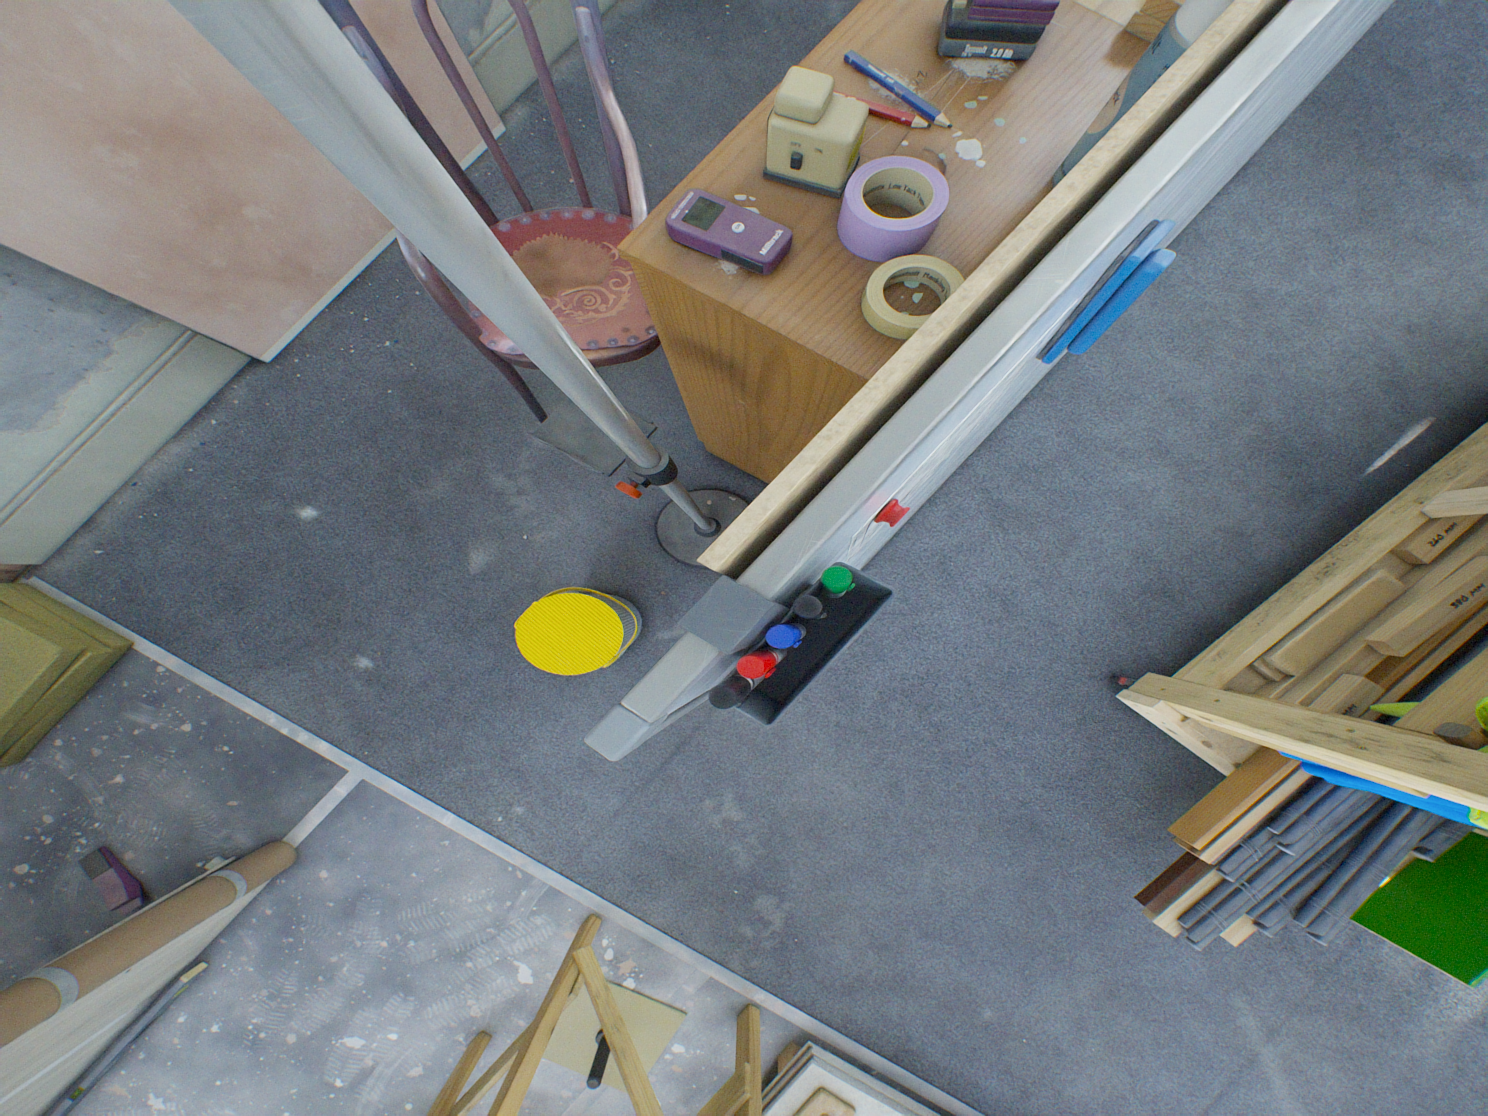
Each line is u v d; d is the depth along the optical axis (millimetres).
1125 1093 1301
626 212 974
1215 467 1382
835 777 1344
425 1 680
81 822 1345
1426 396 1389
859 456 234
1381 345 1397
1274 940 1318
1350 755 796
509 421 1397
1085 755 1344
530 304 237
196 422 1401
